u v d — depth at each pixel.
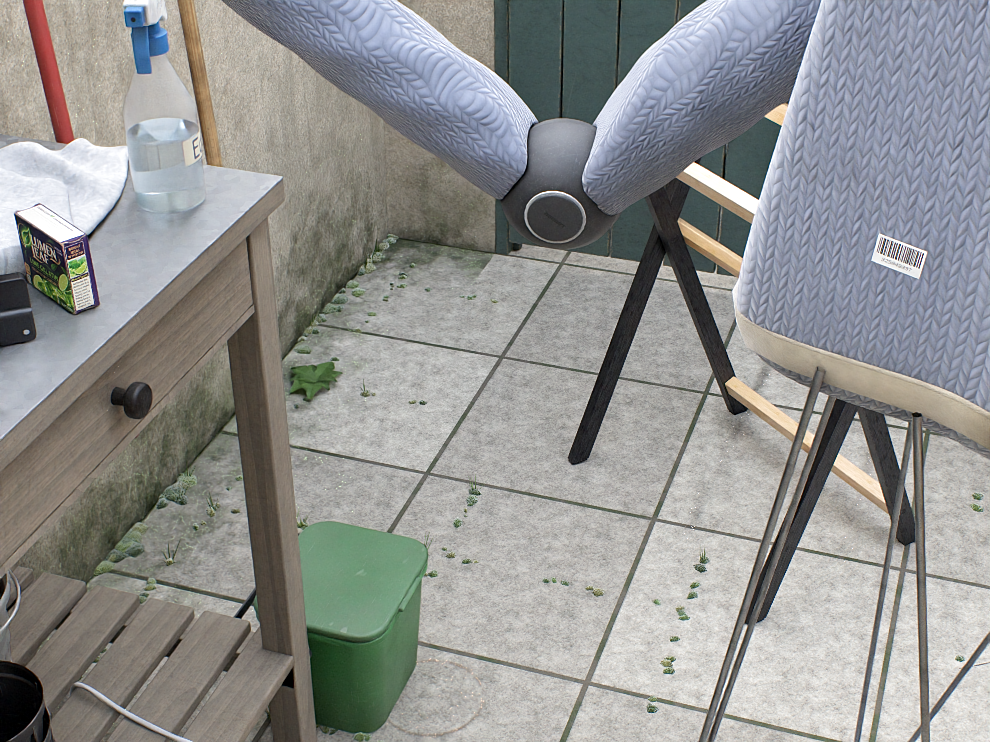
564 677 2.184
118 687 1.865
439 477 2.595
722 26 1.234
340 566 2.083
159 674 1.884
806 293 0.932
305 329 3.003
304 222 2.913
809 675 2.186
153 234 1.488
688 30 1.263
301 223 2.901
